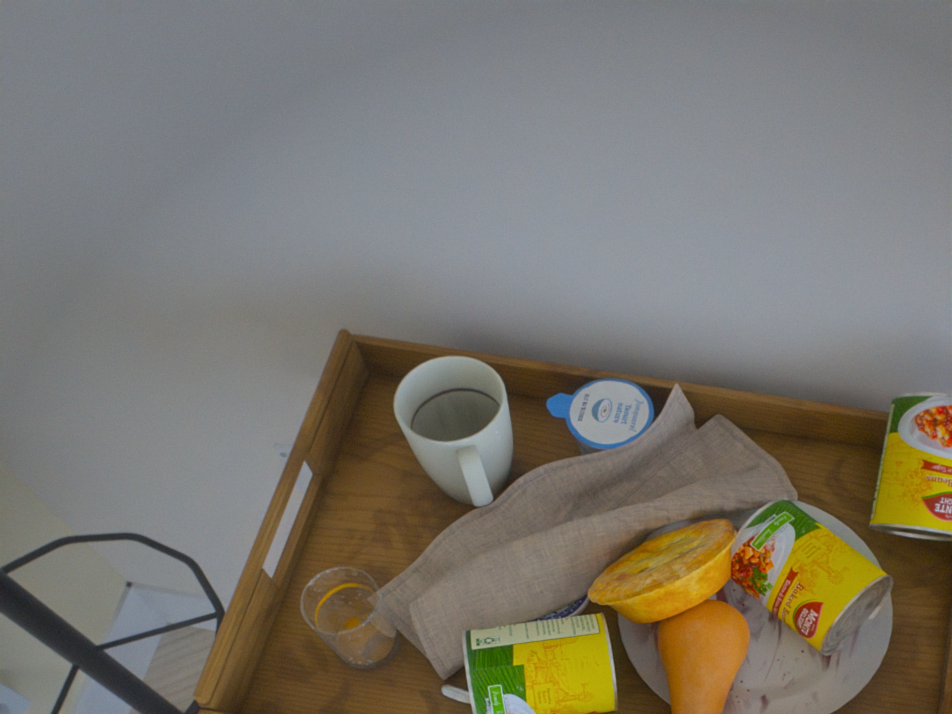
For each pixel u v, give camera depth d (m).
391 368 0.920
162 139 0.778
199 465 1.241
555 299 0.854
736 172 0.704
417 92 0.695
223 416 1.127
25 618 1.014
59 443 1.260
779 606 0.778
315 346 0.978
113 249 0.906
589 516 0.871
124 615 1.634
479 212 0.783
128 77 0.731
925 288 0.765
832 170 0.687
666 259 0.789
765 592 0.780
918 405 0.780
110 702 1.642
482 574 0.800
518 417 0.911
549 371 0.880
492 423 0.782
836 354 0.848
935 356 0.828
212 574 1.549
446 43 0.657
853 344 0.833
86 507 1.417
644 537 0.838
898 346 0.825
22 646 1.442
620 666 0.823
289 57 0.690
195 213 0.844
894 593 0.839
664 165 0.710
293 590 0.855
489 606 0.797
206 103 0.739
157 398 1.120
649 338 0.875
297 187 0.796
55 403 1.173
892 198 0.698
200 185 0.814
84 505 1.412
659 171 0.715
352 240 0.837
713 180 0.713
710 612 0.754
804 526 0.773
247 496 1.291
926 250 0.732
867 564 0.763
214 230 0.858
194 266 0.906
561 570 0.802
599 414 0.831
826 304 0.799
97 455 1.270
